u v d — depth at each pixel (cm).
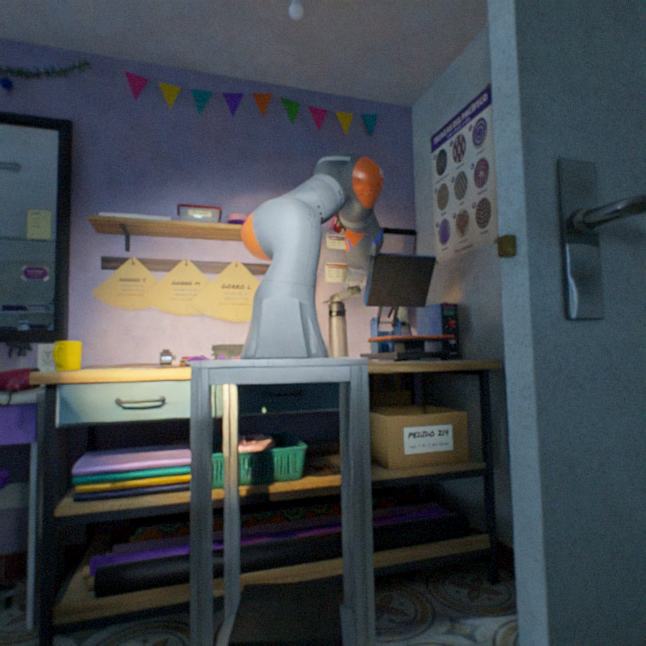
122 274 201.6
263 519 181.4
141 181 210.4
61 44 201.7
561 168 40.2
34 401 150.8
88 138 204.8
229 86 226.8
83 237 201.1
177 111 217.9
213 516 188.4
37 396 152.5
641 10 45.6
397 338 177.4
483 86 196.4
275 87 234.2
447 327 199.5
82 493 136.8
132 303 201.9
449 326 199.6
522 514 39.4
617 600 39.1
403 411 206.5
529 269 38.8
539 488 37.5
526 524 38.9
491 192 190.9
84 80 206.1
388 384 226.8
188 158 217.8
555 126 41.0
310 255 114.2
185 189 216.3
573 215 40.0
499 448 185.9
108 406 133.8
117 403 134.6
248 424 217.1
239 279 213.9
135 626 149.6
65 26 190.9
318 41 203.0
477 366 172.4
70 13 183.8
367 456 97.7
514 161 40.4
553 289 39.5
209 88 223.6
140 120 212.3
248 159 226.9
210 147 221.5
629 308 42.1
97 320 200.3
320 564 152.7
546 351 38.7
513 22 40.6
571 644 37.2
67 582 152.5
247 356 111.3
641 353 42.1
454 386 217.1
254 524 179.2
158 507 138.2
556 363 39.0
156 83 215.9
